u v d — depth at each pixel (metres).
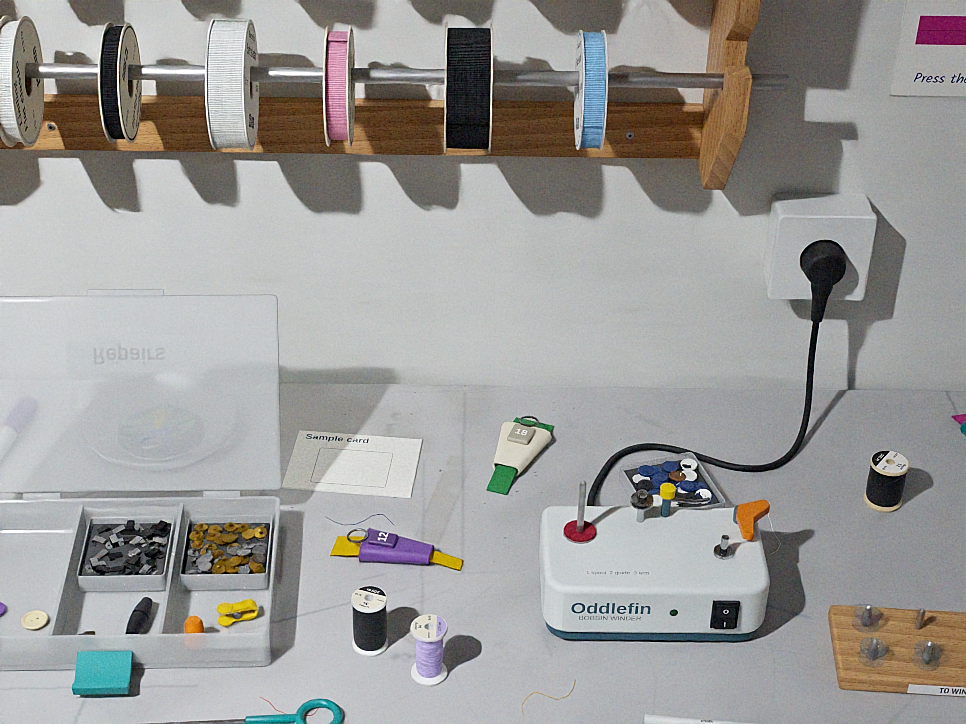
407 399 1.535
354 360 1.551
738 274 1.502
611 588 1.248
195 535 1.347
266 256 1.487
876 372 1.564
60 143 1.404
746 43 1.292
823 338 1.542
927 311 1.526
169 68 1.289
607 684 1.246
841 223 1.423
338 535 1.378
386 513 1.402
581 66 1.274
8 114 1.263
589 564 1.268
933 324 1.534
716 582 1.254
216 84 1.252
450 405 1.529
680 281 1.505
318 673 1.249
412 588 1.327
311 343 1.540
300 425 1.500
